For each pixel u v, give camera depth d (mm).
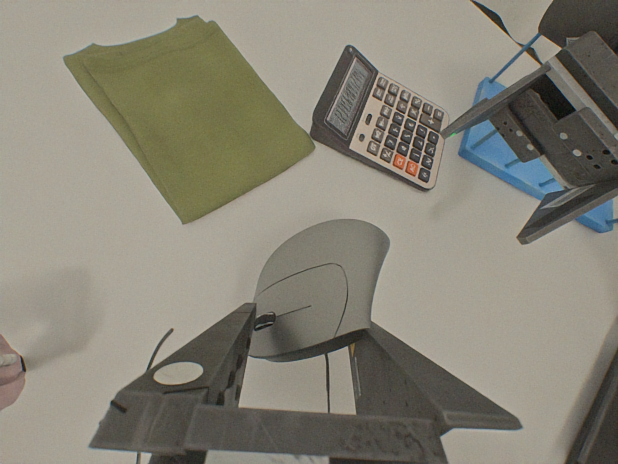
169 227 267
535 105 193
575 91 170
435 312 294
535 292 329
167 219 269
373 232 171
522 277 332
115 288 241
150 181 279
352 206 317
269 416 51
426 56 437
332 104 316
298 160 314
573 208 165
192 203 264
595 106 168
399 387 81
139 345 230
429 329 287
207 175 284
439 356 279
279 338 141
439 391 69
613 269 367
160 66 314
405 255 310
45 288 230
